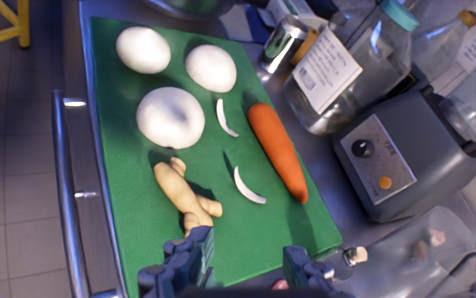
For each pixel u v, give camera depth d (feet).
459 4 1.882
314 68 1.658
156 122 1.119
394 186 1.420
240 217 1.149
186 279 0.376
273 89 1.922
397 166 1.415
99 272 1.844
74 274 0.979
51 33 4.918
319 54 1.618
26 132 3.710
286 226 1.232
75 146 2.675
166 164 1.030
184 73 1.504
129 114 1.186
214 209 1.057
